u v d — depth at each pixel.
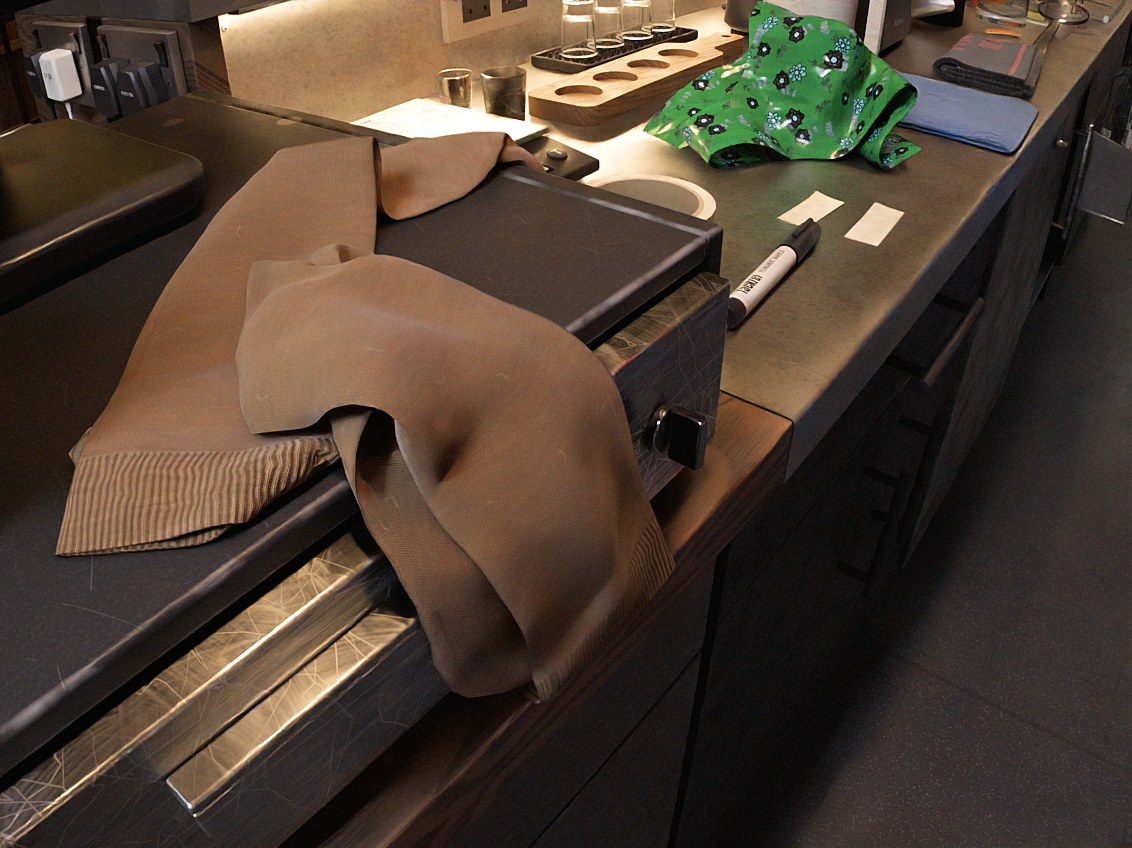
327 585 0.209
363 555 0.217
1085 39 1.196
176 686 0.184
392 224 0.342
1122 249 2.448
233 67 0.663
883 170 0.669
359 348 0.221
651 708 0.515
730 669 0.633
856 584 0.989
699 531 0.358
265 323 0.240
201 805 0.178
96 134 0.415
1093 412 1.775
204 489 0.207
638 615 0.339
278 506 0.212
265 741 0.191
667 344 0.303
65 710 0.168
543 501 0.246
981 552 1.461
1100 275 2.301
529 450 0.246
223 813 0.185
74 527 0.201
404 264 0.256
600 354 0.288
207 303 0.291
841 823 1.076
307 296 0.245
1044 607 1.348
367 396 0.209
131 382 0.253
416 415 0.214
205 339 0.273
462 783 0.272
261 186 0.328
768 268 0.502
